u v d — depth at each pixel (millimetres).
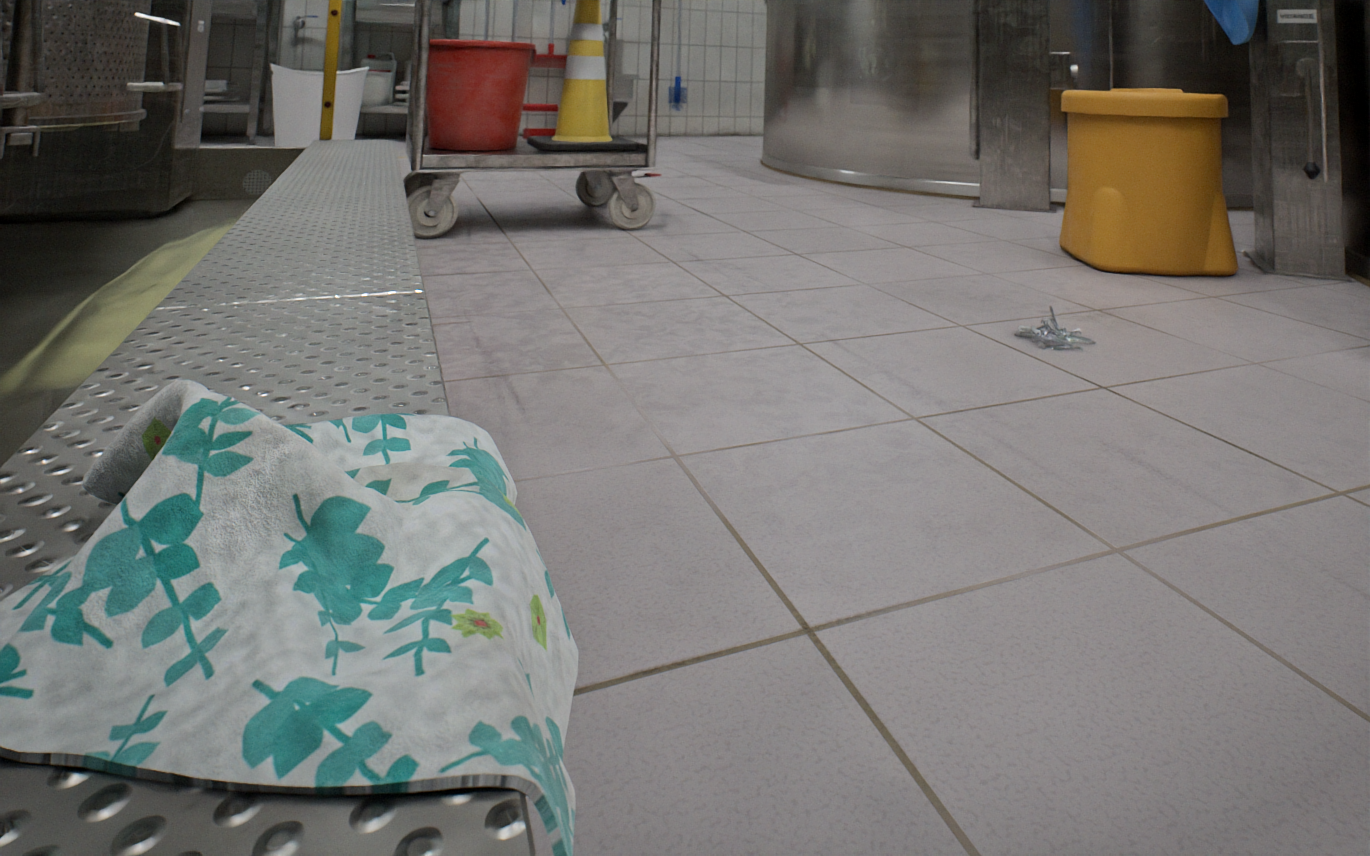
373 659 277
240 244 936
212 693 259
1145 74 2834
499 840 219
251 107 4218
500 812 227
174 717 252
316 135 4033
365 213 1163
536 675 317
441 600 309
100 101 1359
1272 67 1888
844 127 3295
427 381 539
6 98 825
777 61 3802
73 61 1308
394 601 310
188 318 658
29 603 307
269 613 282
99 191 1875
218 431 323
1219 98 1837
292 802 230
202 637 281
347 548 315
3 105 822
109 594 282
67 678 262
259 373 544
